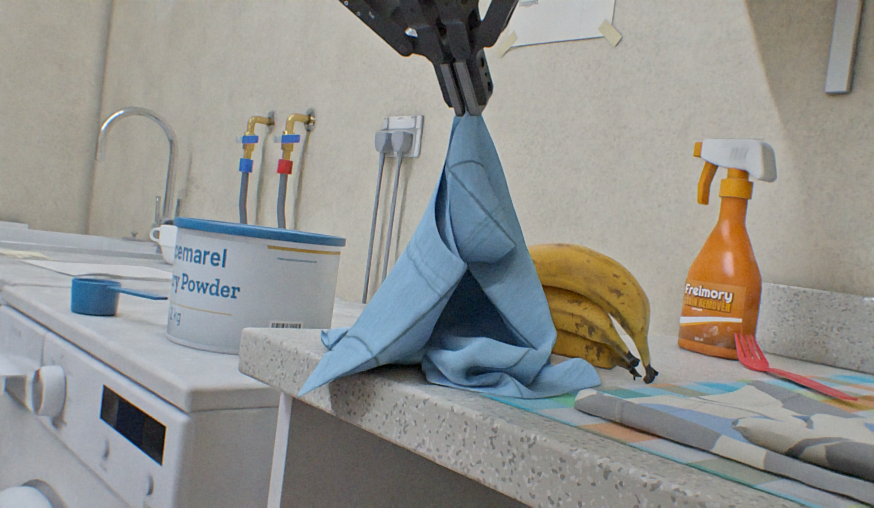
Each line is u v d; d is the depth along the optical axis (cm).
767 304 90.5
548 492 35.4
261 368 55.3
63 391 79.3
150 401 63.7
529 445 36.4
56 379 79.3
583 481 34.0
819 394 61.3
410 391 43.2
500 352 44.9
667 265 103.0
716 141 82.5
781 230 92.0
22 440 91.5
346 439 63.5
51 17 264.1
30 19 260.0
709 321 79.5
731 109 97.8
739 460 35.0
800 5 92.1
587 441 36.1
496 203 46.7
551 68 120.5
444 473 71.4
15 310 98.6
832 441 33.2
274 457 60.9
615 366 62.8
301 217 171.8
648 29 107.7
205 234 73.8
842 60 86.9
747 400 50.9
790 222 91.2
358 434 64.3
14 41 257.6
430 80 142.0
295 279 75.2
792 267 90.7
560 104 118.6
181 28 228.4
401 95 148.1
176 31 231.0
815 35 90.6
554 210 118.1
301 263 75.5
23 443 91.1
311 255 76.2
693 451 36.5
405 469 68.2
